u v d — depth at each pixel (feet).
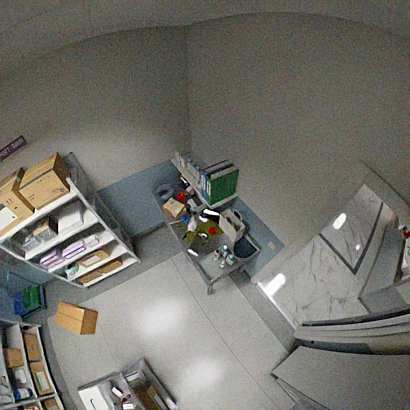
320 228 2.825
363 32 0.712
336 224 9.160
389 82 0.836
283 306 6.372
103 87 3.220
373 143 1.398
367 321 2.615
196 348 5.347
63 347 4.428
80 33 1.533
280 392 3.806
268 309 6.346
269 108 2.672
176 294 6.852
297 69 1.789
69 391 3.021
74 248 4.732
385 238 7.701
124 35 2.492
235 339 5.580
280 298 6.627
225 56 2.749
